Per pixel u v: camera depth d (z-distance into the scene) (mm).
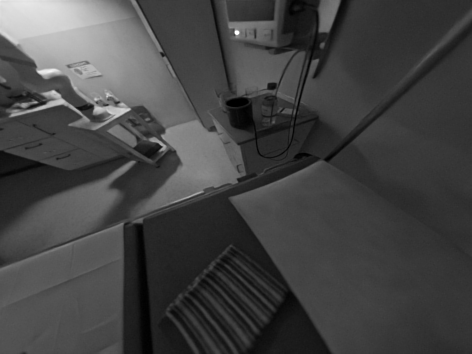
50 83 839
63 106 1097
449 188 445
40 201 1540
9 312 325
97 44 1196
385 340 179
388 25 369
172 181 1482
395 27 361
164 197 1364
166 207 569
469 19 172
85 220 1311
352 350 185
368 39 415
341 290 214
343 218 272
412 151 474
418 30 334
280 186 358
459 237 495
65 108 1129
